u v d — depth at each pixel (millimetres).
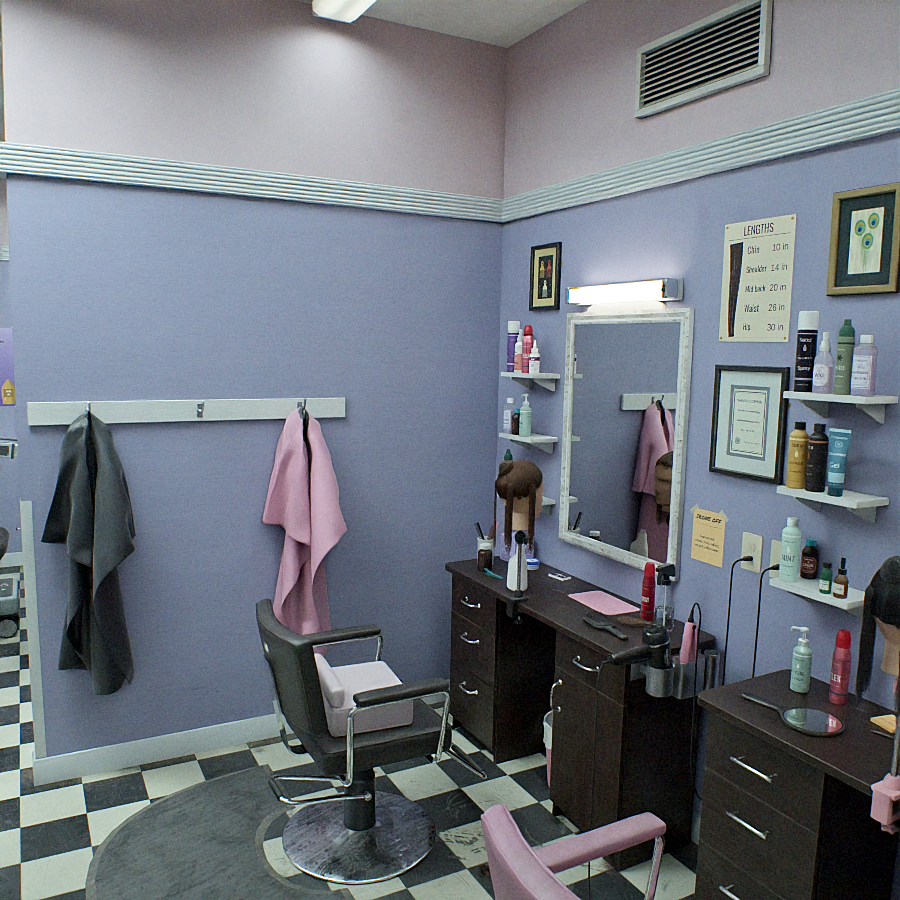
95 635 3154
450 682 3807
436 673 4111
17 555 6422
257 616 2791
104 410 3187
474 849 2899
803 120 2398
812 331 2302
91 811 3071
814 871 2037
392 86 3610
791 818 2100
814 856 2033
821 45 2357
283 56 3364
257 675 3651
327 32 3440
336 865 2754
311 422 3522
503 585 3413
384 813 3049
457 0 3335
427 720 2844
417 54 3648
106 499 3040
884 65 2187
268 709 3697
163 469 3343
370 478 3800
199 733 3540
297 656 2517
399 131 3653
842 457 2230
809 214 2428
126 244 3167
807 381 2321
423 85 3681
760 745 2179
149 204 3189
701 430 2866
